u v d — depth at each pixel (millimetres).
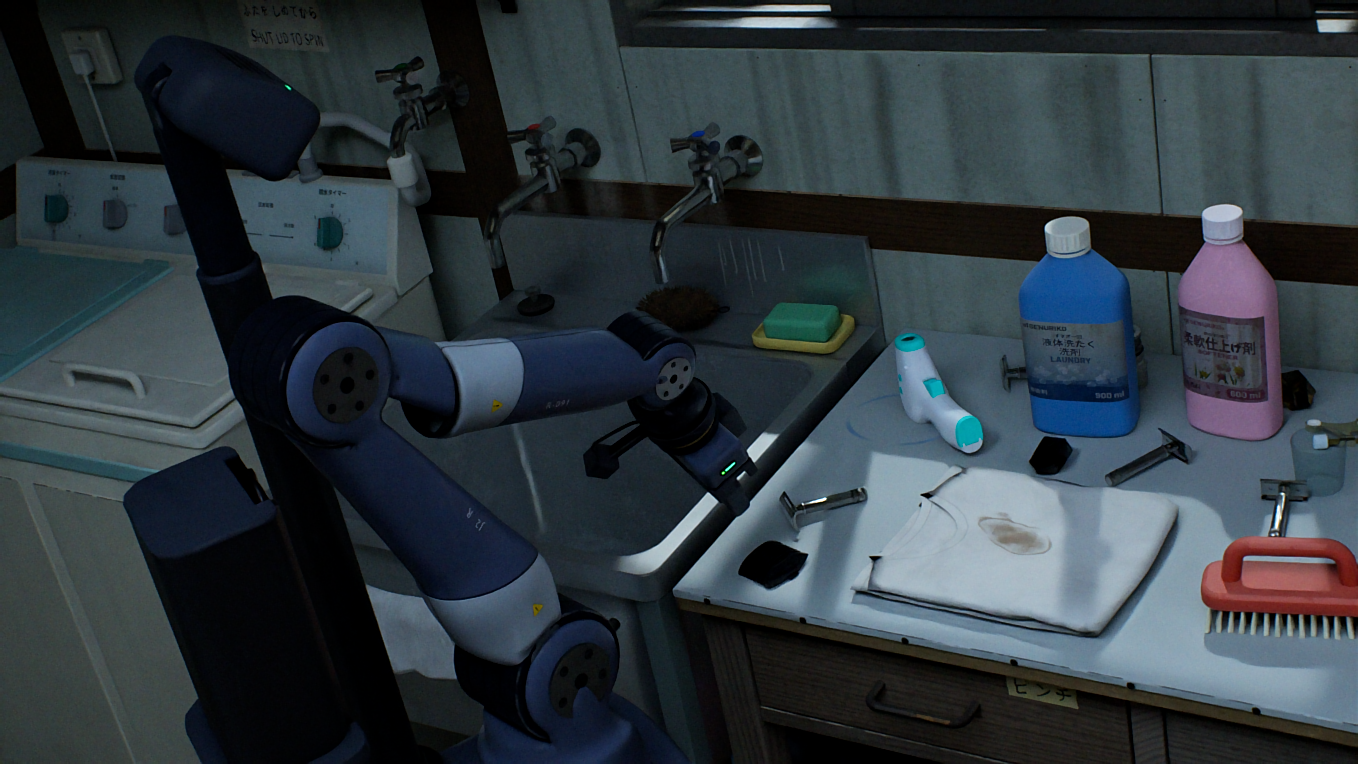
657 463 2438
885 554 1849
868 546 1877
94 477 2396
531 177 2472
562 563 1957
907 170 2162
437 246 2633
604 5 2272
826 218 2254
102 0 2745
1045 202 2088
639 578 1906
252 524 1366
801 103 2193
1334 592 1610
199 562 1356
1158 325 2091
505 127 2453
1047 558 1785
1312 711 1548
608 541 2550
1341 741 1543
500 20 2369
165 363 2377
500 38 2384
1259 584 1639
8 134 2923
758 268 2327
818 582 1840
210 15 2641
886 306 2275
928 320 2252
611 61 2309
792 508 1933
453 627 1522
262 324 1365
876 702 1794
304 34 2556
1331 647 1613
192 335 2437
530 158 2309
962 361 2169
